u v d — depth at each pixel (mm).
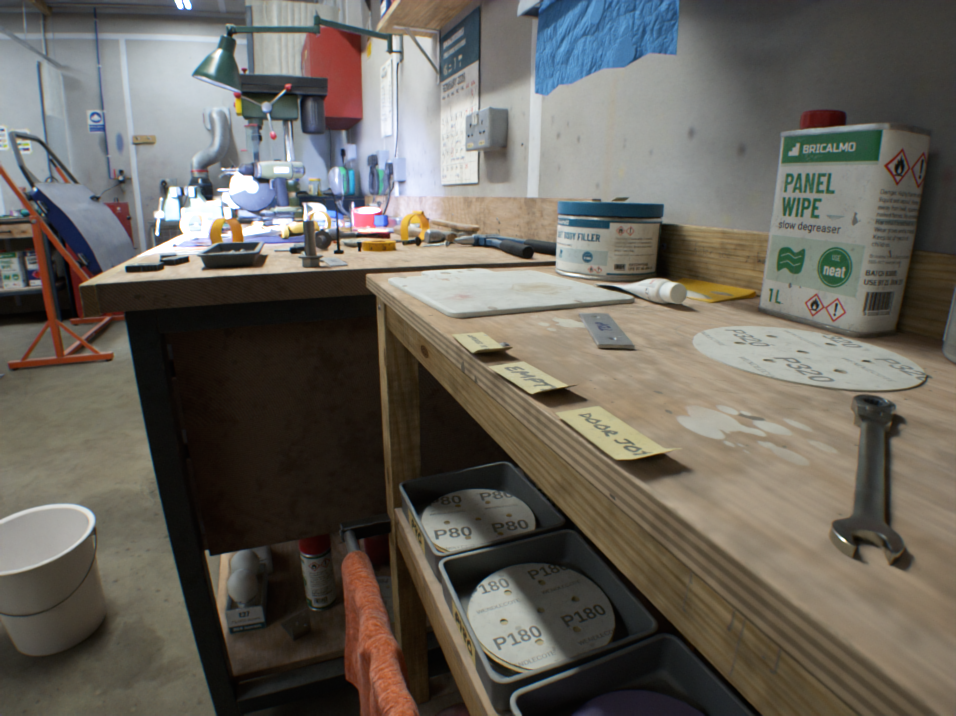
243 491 816
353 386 841
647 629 483
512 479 759
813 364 322
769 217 560
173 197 1521
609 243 629
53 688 987
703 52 614
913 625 117
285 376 794
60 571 1048
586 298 503
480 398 374
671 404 260
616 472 200
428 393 896
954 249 393
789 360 330
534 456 302
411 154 1870
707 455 207
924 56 391
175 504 740
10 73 3987
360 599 596
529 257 852
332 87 2567
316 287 709
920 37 391
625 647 457
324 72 2532
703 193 646
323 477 863
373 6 2240
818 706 139
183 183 4795
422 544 624
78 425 2249
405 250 970
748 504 173
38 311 4568
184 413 749
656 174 721
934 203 403
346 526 731
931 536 152
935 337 398
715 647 178
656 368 315
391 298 543
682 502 175
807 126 427
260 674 920
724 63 588
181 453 733
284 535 863
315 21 1621
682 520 167
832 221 404
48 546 1211
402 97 1915
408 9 1293
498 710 431
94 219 3343
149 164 4636
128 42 4290
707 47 607
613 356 338
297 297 703
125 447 2066
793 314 450
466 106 1331
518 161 1105
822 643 121
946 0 366
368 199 2602
